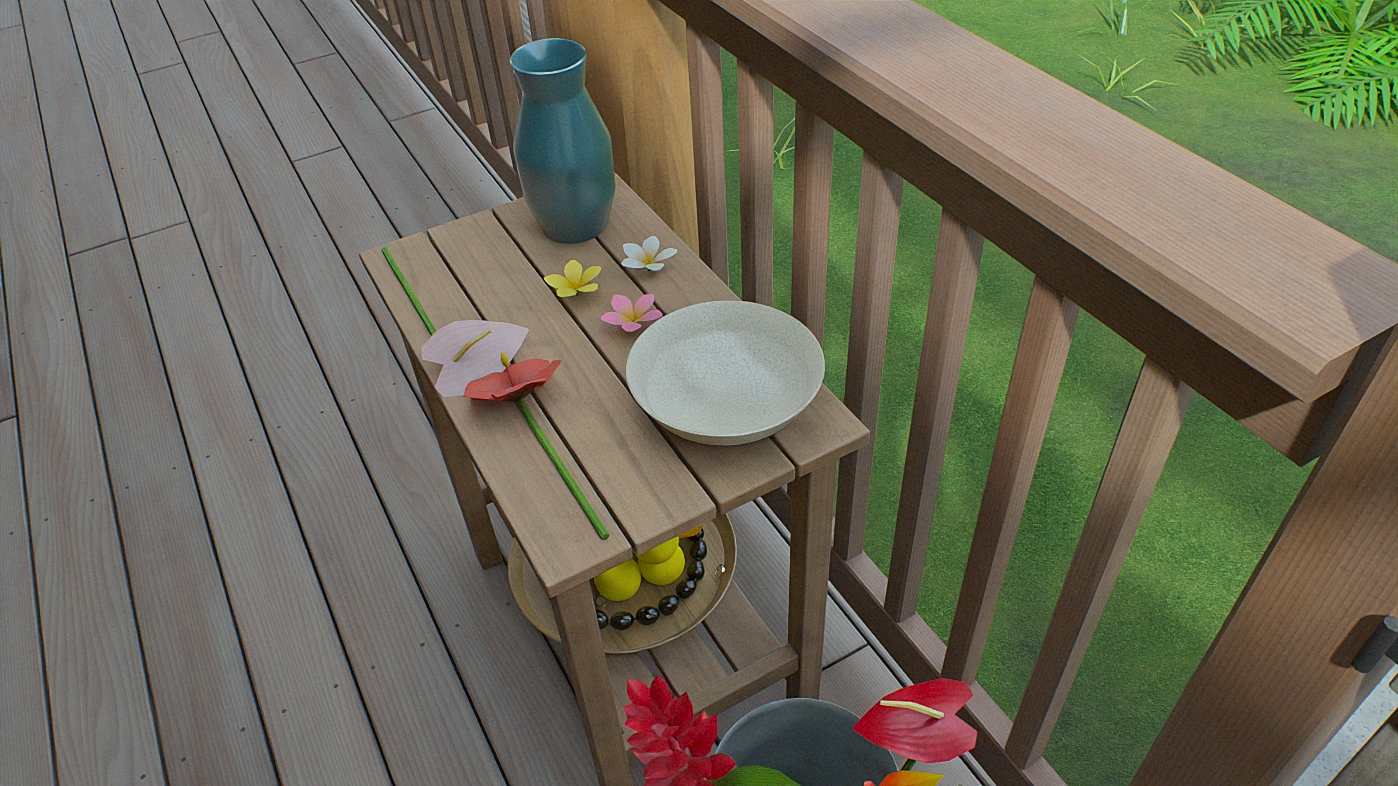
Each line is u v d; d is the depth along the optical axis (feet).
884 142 3.151
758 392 3.465
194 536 5.765
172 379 6.743
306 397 6.552
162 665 5.166
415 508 5.835
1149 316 2.458
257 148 8.880
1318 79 8.826
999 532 3.466
